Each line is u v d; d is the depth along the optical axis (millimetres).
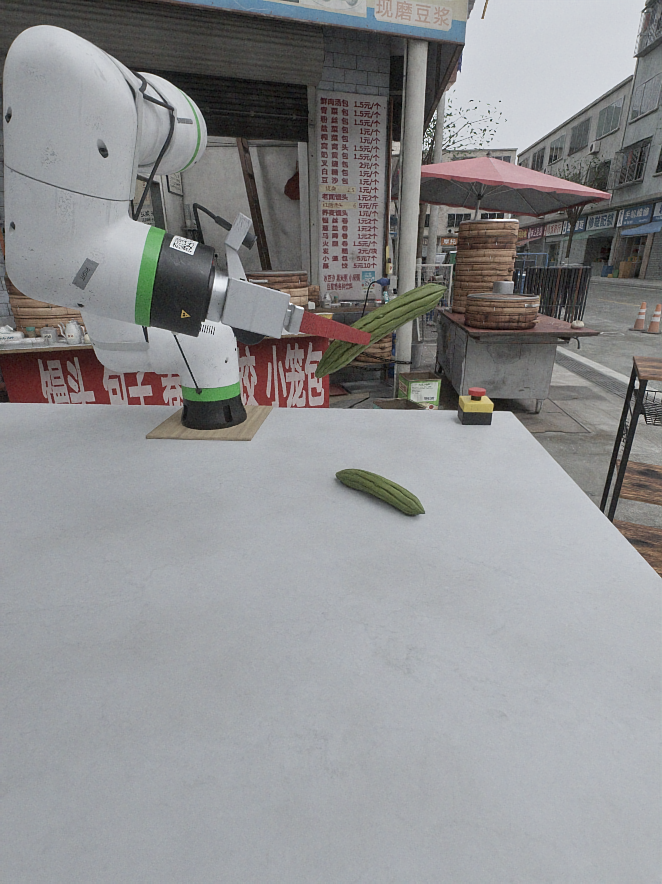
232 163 6217
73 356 2626
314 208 4000
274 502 753
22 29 2839
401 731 386
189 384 1032
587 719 394
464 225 4085
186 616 513
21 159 390
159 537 660
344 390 4345
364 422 1121
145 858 305
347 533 666
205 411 1047
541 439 3189
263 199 6352
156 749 373
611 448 3029
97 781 350
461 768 357
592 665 447
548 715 398
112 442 1009
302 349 3025
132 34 2992
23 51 356
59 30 360
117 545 642
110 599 539
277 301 505
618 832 317
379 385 4589
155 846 311
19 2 2783
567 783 346
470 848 309
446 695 417
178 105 620
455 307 4369
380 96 3881
